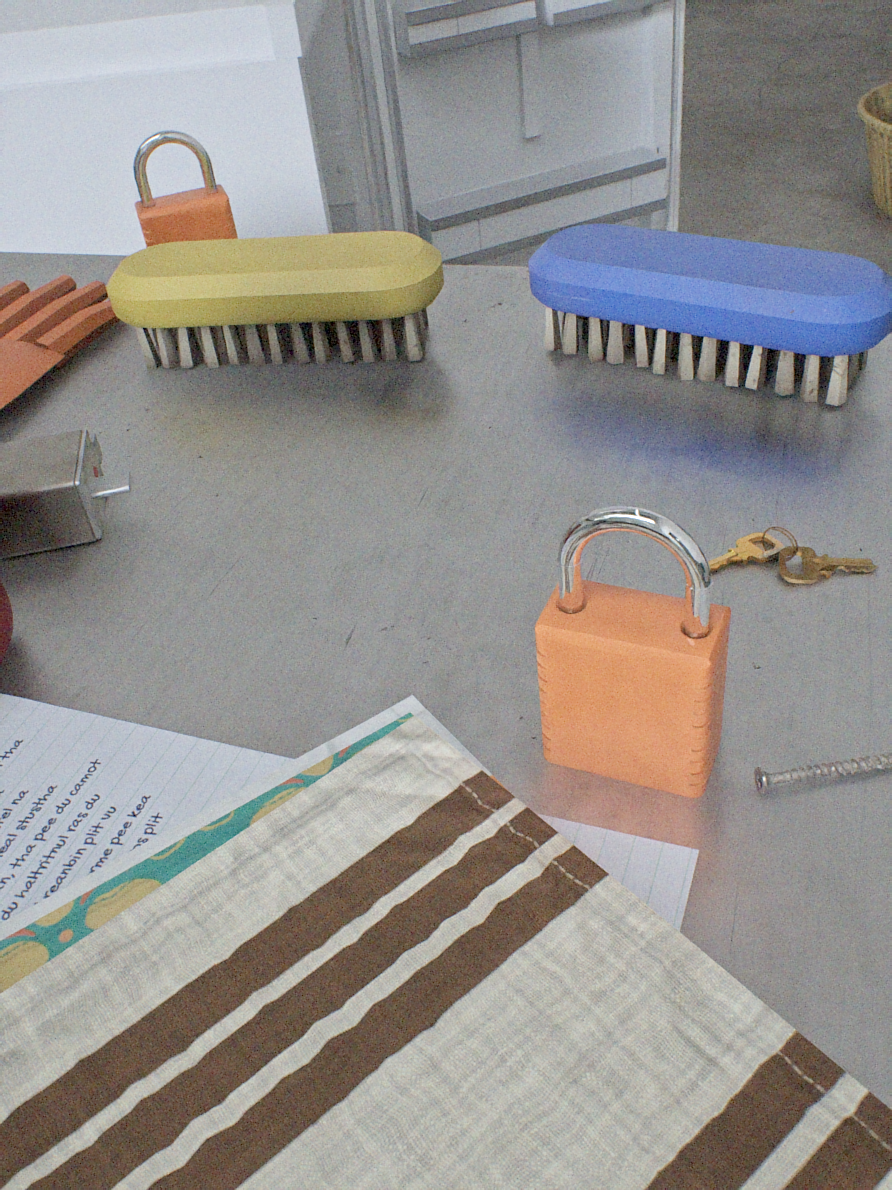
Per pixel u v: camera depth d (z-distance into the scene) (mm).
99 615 411
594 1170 237
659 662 289
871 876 292
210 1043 268
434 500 448
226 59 1176
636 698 301
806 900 289
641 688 298
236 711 364
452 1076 256
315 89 1697
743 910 288
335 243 540
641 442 467
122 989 282
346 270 515
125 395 545
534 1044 260
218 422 515
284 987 278
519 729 346
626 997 267
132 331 602
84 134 1208
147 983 283
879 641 360
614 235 515
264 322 531
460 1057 259
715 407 483
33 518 434
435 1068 258
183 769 345
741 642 366
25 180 1238
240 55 1173
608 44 1852
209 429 511
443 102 1786
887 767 320
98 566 435
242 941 290
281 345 549
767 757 327
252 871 307
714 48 3830
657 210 1977
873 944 277
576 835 311
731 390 493
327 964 282
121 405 537
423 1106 251
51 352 561
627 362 522
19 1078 266
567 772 330
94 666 389
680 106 1959
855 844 301
